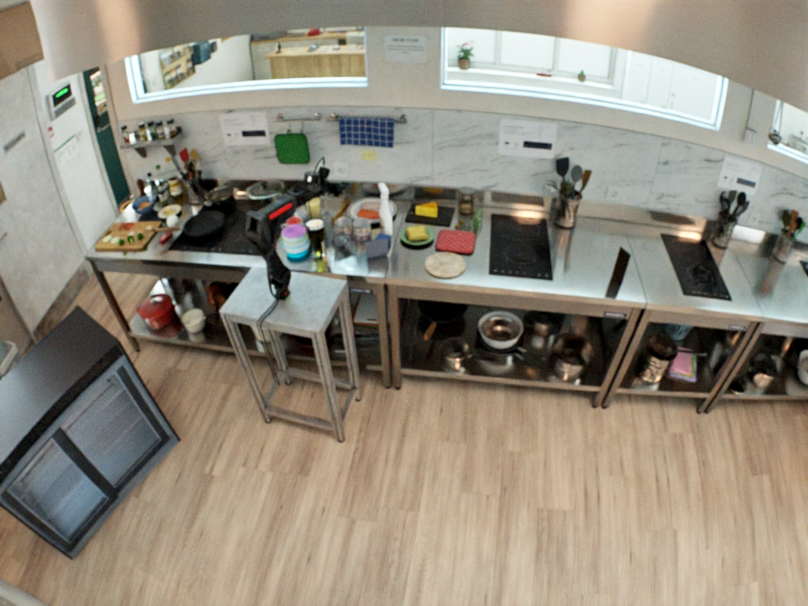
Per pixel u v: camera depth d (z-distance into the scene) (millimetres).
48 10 1222
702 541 2014
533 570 2032
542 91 2240
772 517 2005
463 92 2272
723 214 2316
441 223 2536
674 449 2460
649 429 2574
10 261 2577
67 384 1777
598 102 2204
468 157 2509
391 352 2776
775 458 2300
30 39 2095
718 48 1110
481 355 2629
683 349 2685
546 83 4426
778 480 2180
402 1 1237
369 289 2329
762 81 1126
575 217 2484
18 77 2210
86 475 1951
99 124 3588
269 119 2500
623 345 2321
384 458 2507
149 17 1296
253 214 1802
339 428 2468
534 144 2392
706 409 2594
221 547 2106
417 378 2897
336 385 2722
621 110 2178
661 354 2416
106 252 2450
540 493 2333
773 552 1833
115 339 1980
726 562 1881
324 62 4667
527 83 4464
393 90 2316
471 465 2469
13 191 2493
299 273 2241
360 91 2342
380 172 2649
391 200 2725
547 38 4216
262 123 2521
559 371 2582
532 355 2647
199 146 2664
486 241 2432
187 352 3049
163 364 2970
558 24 1211
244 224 2574
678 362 2612
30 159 2614
